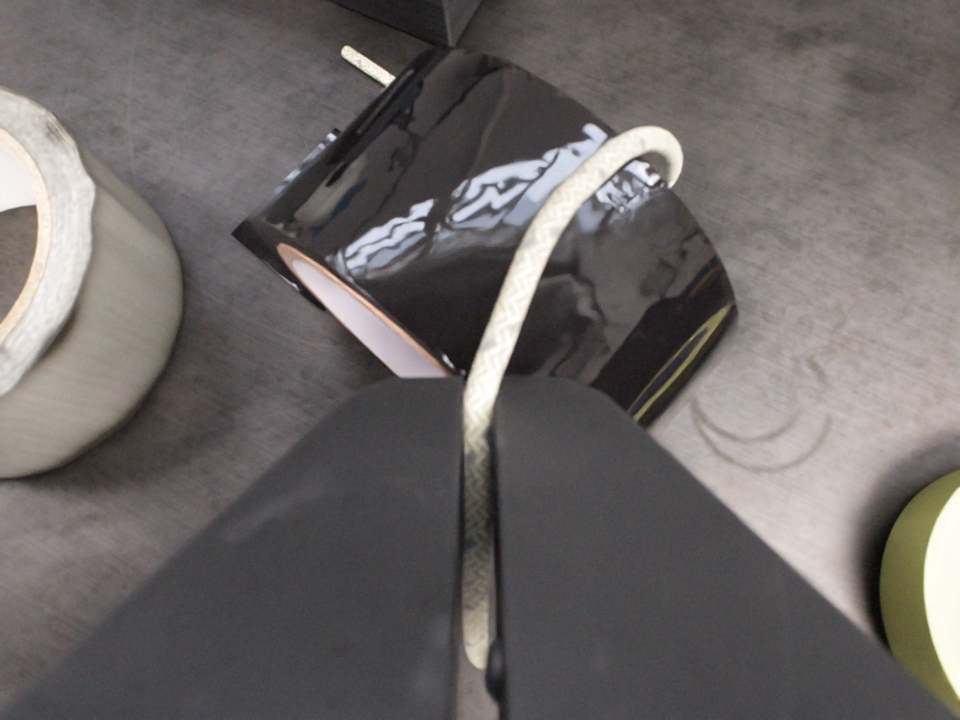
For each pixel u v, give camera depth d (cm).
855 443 20.3
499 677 6.6
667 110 23.2
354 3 24.1
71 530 20.6
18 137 18.3
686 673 5.5
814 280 21.6
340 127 23.6
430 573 6.4
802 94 23.2
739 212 22.3
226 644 5.7
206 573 6.5
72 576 20.3
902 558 18.2
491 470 9.7
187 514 20.6
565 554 6.7
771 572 6.5
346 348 21.6
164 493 20.8
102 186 18.3
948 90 23.0
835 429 20.5
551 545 6.8
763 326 21.3
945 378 20.7
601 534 7.0
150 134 23.8
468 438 9.4
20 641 19.9
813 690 5.4
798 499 20.0
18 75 24.6
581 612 6.0
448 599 6.2
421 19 23.2
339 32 24.5
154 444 21.1
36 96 24.3
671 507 7.4
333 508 7.3
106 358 18.9
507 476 7.8
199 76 24.3
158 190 23.2
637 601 6.2
